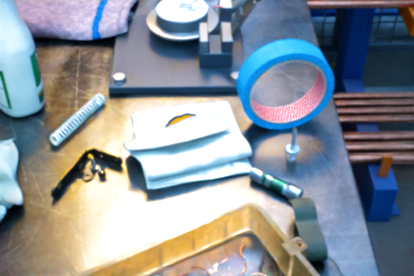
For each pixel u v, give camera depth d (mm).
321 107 676
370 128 1751
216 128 639
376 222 1660
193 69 752
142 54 775
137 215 598
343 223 590
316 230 560
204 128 641
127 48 785
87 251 568
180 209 603
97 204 609
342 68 1908
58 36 807
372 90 2071
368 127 1754
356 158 1630
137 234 581
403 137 1692
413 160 1632
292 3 881
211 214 599
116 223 591
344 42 1879
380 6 1339
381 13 1975
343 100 1808
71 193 620
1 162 610
